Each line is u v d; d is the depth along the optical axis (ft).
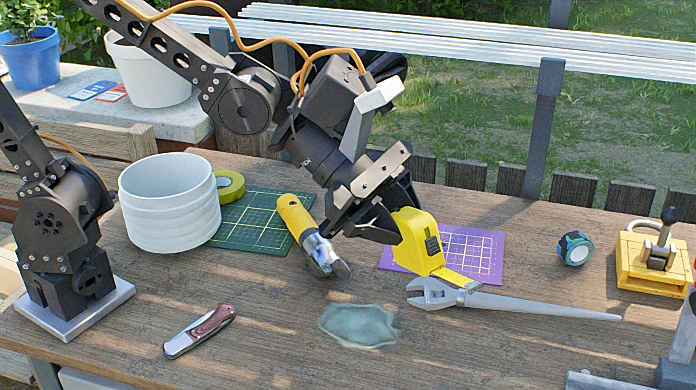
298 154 2.220
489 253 3.111
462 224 3.339
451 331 2.672
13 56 5.296
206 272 3.032
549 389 2.397
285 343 2.628
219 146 5.207
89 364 2.551
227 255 3.143
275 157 5.010
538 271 2.999
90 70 5.919
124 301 2.851
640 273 2.805
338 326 2.703
